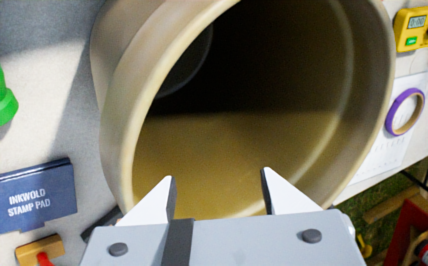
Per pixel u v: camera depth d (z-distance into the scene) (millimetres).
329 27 376
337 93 409
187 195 426
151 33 273
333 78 407
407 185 2552
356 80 390
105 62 348
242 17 460
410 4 655
